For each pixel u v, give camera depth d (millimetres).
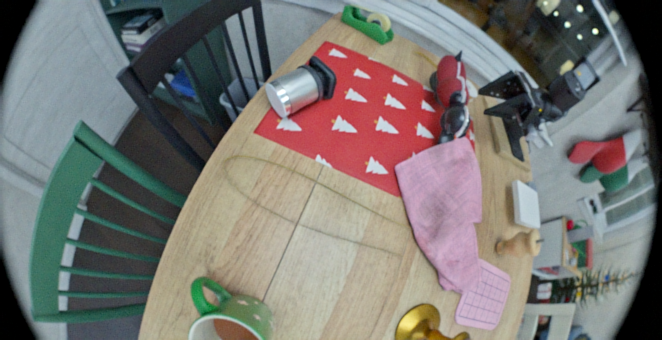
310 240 258
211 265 221
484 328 228
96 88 594
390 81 398
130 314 242
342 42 426
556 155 504
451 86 311
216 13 289
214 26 309
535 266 814
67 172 114
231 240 239
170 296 187
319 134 317
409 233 284
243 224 250
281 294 225
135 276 285
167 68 252
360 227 276
